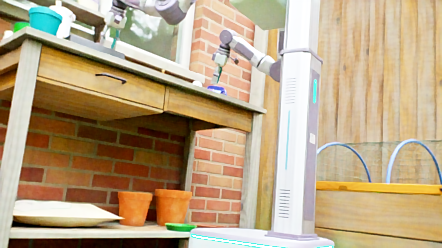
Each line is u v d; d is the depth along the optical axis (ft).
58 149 6.379
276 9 5.394
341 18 8.502
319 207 5.501
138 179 7.356
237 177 9.194
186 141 8.023
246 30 9.735
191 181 8.229
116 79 5.161
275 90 9.317
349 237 5.150
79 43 4.947
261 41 9.714
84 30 7.100
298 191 4.610
